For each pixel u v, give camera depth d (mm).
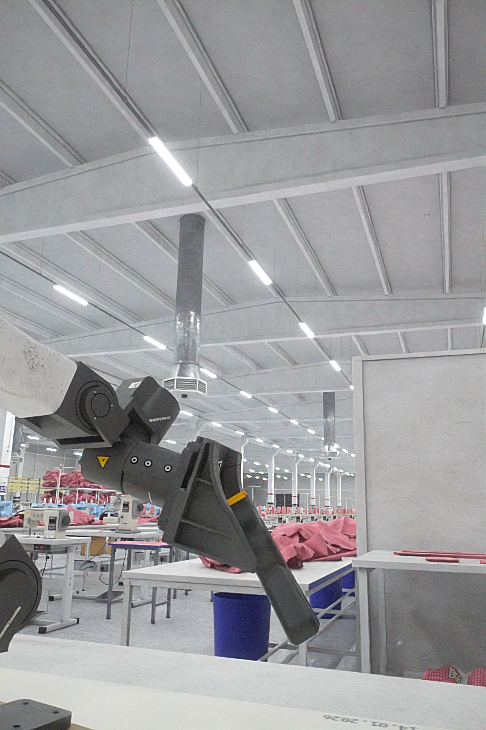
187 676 717
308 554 3424
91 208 11839
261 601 3560
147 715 580
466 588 3130
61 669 735
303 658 2381
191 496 529
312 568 3078
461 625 3098
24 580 463
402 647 3168
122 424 570
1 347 491
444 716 596
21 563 472
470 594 3117
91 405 541
